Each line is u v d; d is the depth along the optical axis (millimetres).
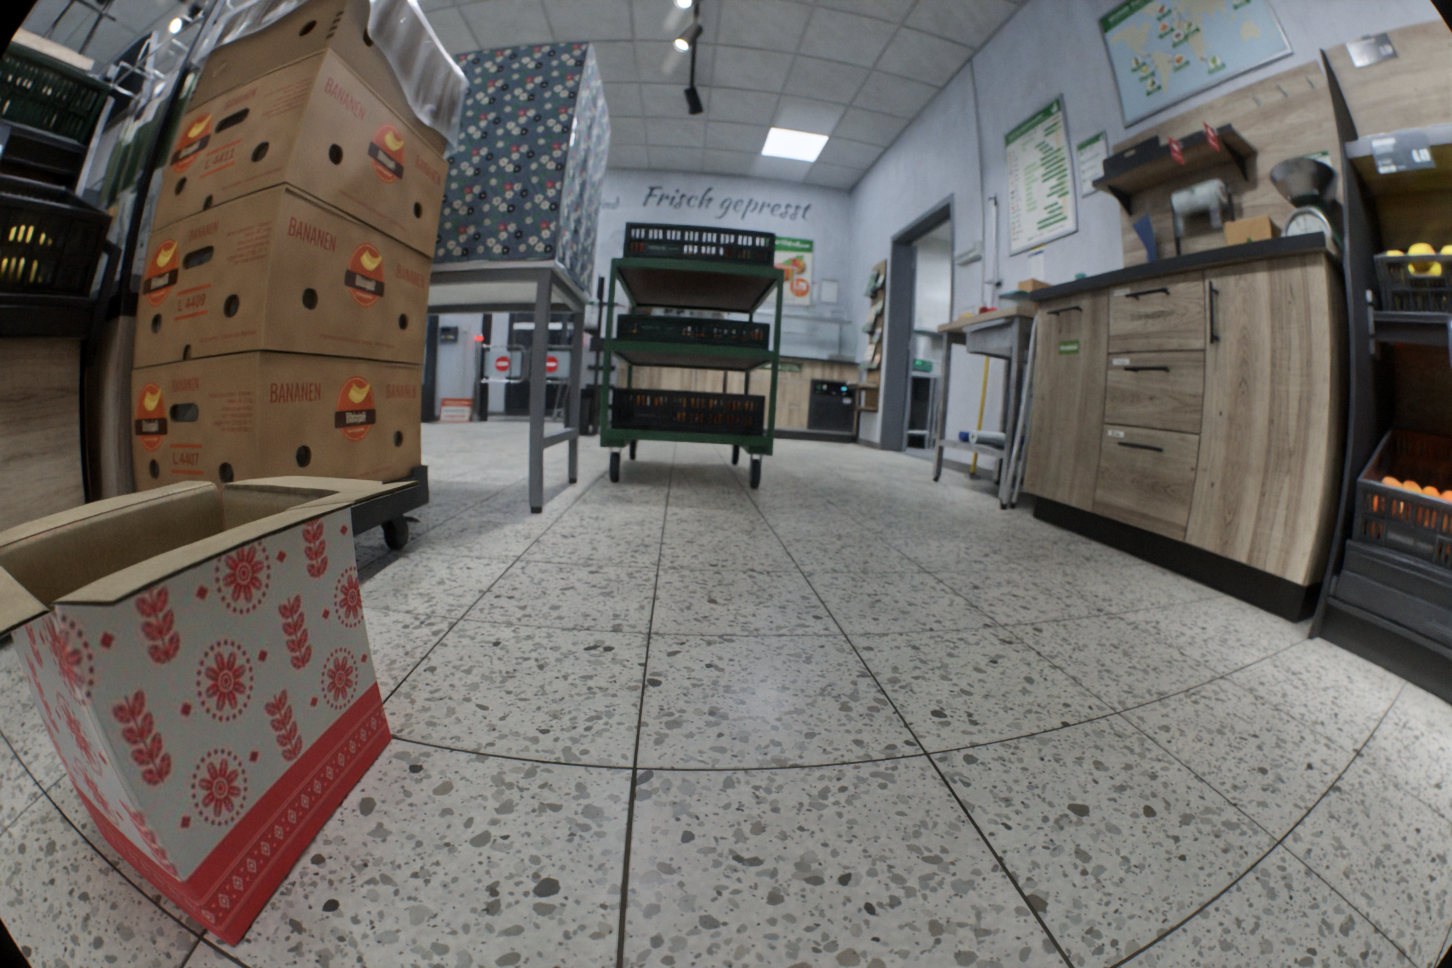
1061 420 1567
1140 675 577
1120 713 491
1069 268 2099
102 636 104
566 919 251
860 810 383
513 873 281
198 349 437
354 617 356
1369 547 442
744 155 4871
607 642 680
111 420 398
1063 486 1553
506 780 382
